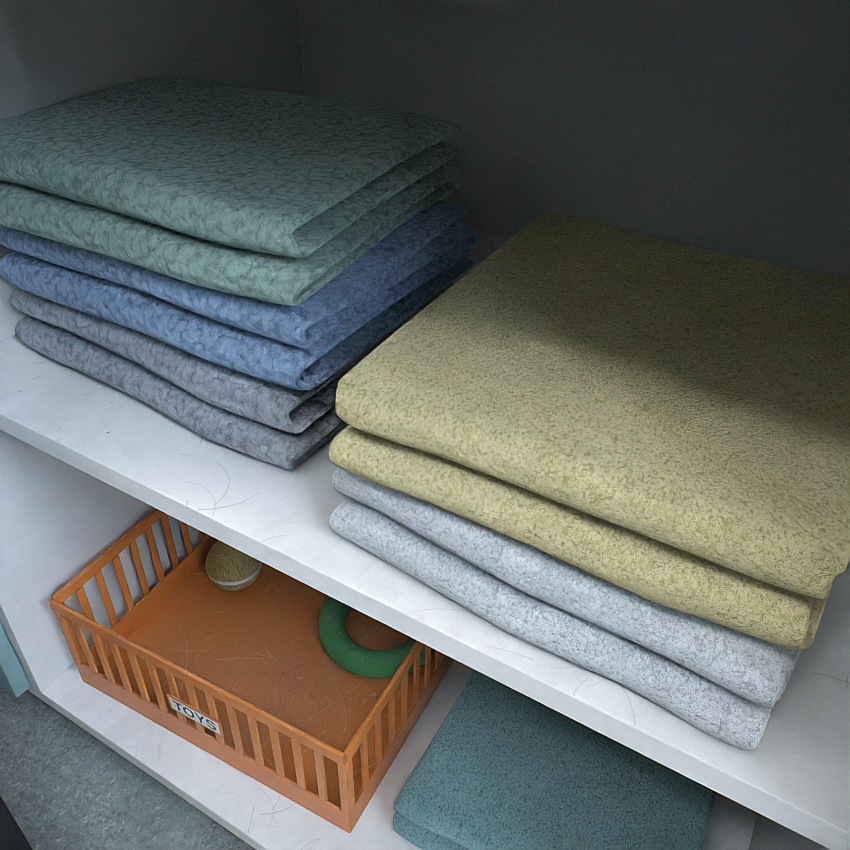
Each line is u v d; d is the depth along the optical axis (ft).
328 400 1.693
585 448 1.161
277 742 2.209
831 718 1.244
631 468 1.125
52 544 2.494
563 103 2.360
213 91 1.995
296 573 1.516
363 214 1.552
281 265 1.435
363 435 1.357
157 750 2.510
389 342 1.433
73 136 1.659
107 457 1.724
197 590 3.024
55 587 2.566
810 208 2.157
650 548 1.143
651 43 2.151
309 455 1.719
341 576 1.462
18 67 1.902
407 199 1.709
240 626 2.891
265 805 2.375
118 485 1.716
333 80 2.734
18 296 1.960
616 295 1.549
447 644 1.375
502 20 2.327
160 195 1.458
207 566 2.941
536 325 1.446
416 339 1.432
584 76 2.288
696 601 1.108
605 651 1.249
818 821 1.120
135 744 2.525
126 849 2.639
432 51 2.491
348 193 1.497
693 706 1.183
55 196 1.659
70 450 1.749
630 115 2.277
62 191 1.575
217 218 1.411
